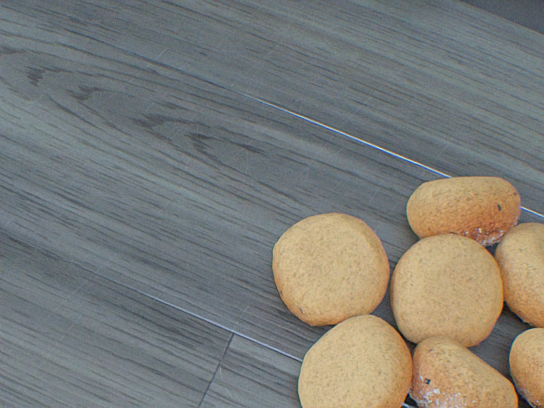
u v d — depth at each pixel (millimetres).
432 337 737
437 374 705
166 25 916
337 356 733
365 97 882
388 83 888
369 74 892
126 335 795
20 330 798
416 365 720
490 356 782
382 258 769
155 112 878
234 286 810
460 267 747
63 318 802
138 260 821
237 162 856
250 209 838
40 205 843
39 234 832
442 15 919
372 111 876
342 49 904
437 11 921
